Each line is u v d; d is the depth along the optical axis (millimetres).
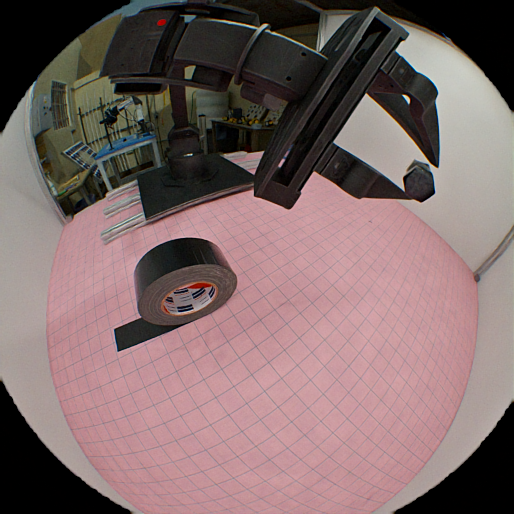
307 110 51
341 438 149
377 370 221
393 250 423
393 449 108
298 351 247
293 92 56
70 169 1088
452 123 250
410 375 205
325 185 634
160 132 2373
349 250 404
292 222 453
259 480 102
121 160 2233
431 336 253
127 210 448
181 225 413
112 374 176
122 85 59
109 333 220
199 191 460
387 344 252
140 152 2393
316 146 72
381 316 291
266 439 154
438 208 497
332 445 142
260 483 97
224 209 467
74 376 140
